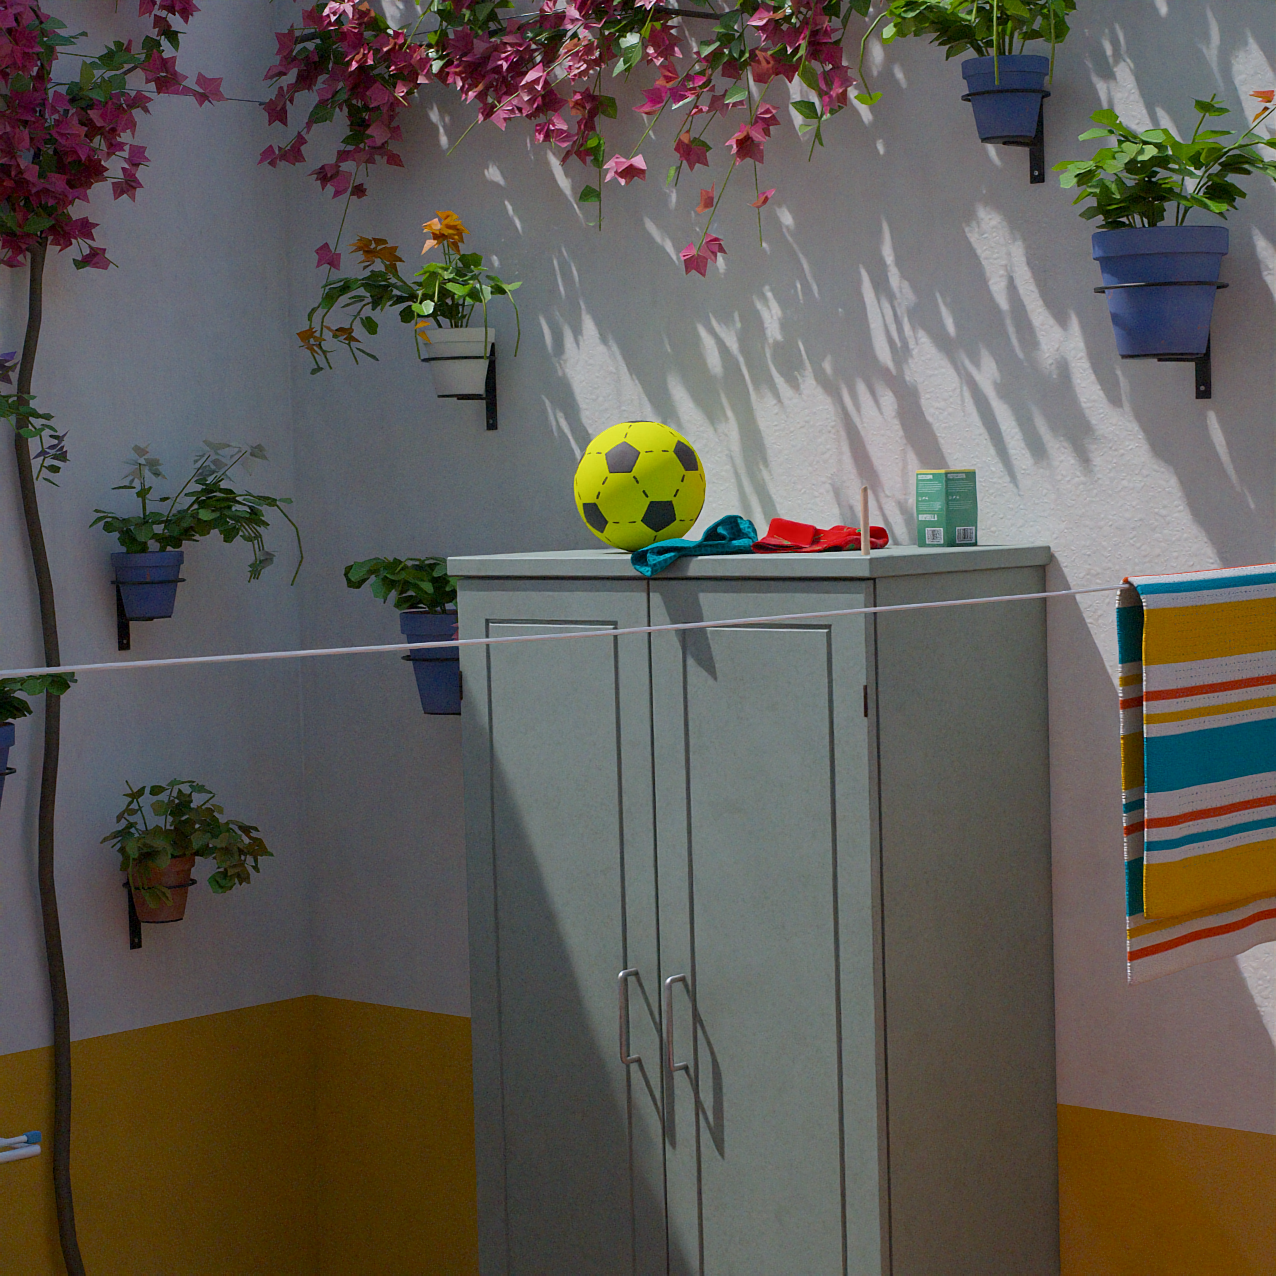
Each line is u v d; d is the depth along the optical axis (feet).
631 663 14.194
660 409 15.825
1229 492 13.522
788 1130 13.709
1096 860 14.131
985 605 13.862
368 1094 17.727
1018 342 14.251
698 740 13.936
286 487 17.806
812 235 15.059
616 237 15.963
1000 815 13.978
